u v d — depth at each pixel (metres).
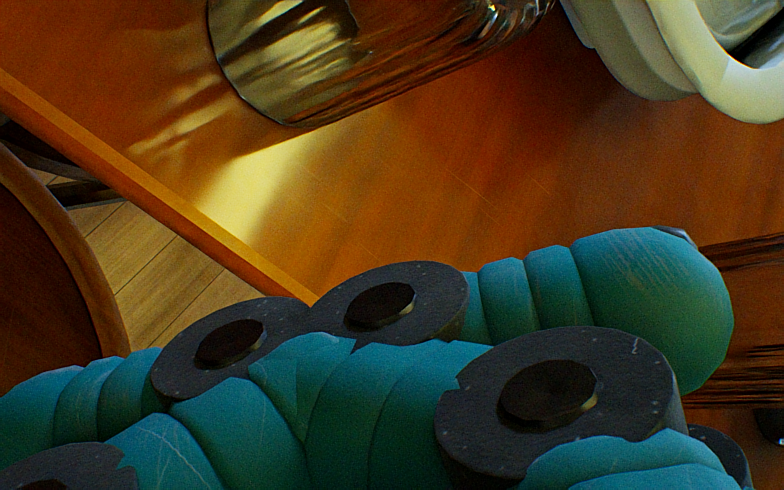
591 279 0.093
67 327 0.600
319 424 0.087
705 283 0.092
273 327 0.100
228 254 0.343
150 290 1.137
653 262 0.092
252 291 1.216
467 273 0.101
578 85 0.463
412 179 0.394
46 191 0.602
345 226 0.371
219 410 0.089
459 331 0.093
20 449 0.100
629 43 0.413
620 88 0.481
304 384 0.089
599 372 0.078
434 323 0.092
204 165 0.339
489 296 0.094
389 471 0.082
